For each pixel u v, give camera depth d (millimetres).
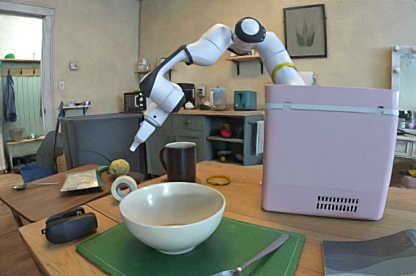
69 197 666
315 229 359
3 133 3012
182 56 820
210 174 674
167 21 2913
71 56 2425
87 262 273
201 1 2578
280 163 407
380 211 352
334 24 1854
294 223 384
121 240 324
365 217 363
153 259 285
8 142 2955
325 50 1937
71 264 264
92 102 2772
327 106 359
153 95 813
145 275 252
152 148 2673
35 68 3318
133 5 3054
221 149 2525
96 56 2716
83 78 2613
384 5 1559
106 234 337
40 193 679
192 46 821
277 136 400
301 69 2118
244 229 363
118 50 2989
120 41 2990
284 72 851
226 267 271
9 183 2466
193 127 2282
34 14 1933
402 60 1529
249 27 777
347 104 346
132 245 314
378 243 267
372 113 334
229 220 394
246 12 2305
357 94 337
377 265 229
